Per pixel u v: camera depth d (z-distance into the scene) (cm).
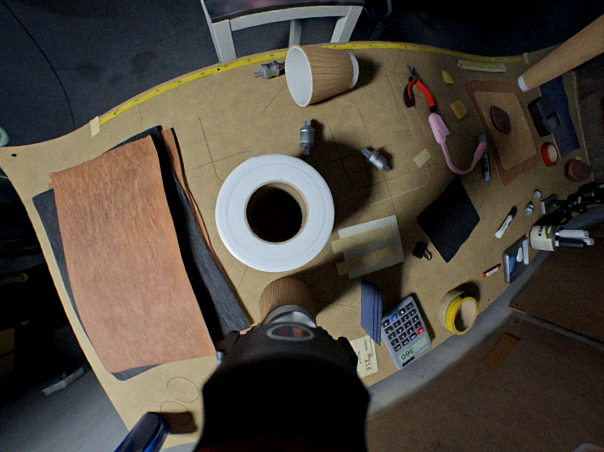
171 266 30.1
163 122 30.6
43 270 92.2
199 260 31.1
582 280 32.7
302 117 34.7
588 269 34.7
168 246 30.0
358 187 36.3
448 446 19.2
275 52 33.9
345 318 35.9
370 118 36.9
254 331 9.5
